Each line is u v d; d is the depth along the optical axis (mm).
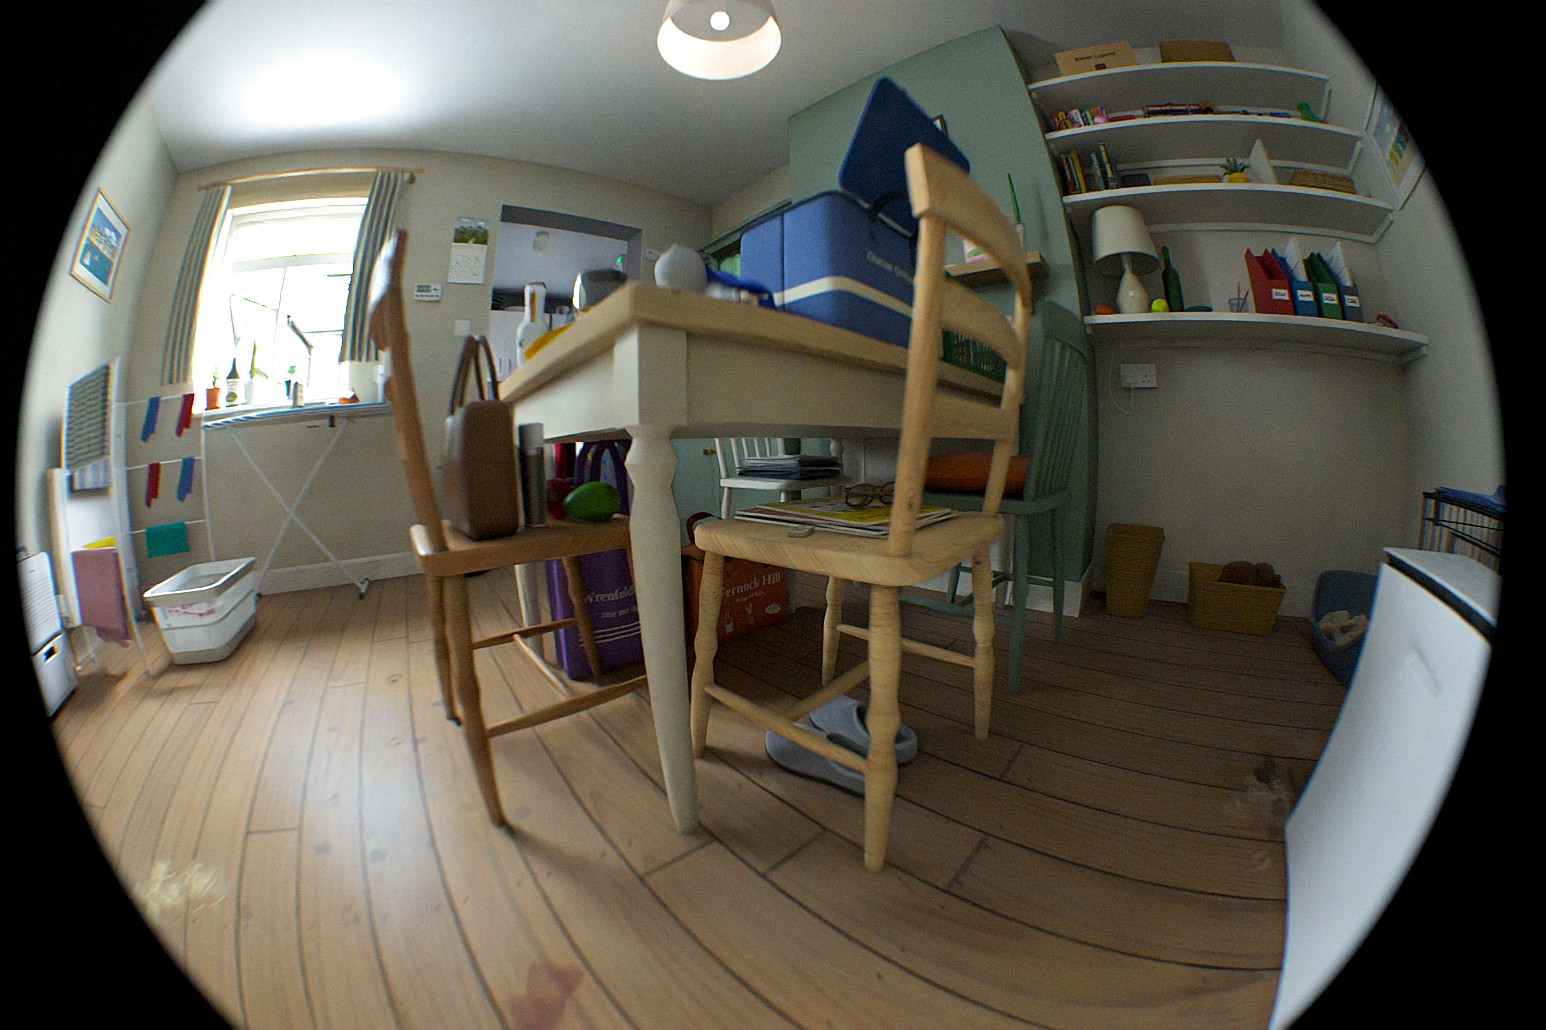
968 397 1105
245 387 1192
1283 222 636
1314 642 608
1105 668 930
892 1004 266
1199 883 256
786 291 784
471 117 1513
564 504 719
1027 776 625
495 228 2053
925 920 383
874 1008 265
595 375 611
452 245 1897
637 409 476
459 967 254
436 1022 158
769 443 1974
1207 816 362
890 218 788
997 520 673
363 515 1757
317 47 505
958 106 1302
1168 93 761
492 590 1769
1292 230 620
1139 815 441
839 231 700
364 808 463
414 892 343
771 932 392
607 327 483
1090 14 743
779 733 609
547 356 661
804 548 543
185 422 872
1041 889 381
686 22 1195
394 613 1390
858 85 1611
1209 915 194
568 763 726
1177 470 1232
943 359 1004
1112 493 1445
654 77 1554
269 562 1255
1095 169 1094
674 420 506
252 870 196
